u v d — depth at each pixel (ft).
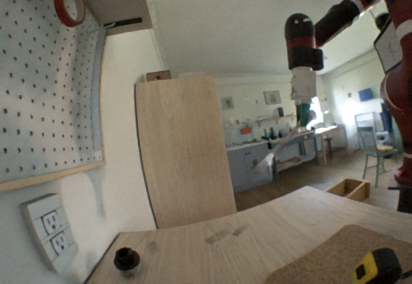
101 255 0.637
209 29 5.388
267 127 10.861
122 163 1.516
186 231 1.055
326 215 0.865
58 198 0.446
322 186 6.265
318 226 0.781
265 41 6.775
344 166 7.711
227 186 2.432
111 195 1.109
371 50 7.456
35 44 0.343
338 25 1.182
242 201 6.958
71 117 0.699
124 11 0.991
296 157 10.148
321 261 0.477
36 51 0.362
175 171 2.274
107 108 1.344
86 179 0.818
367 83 8.600
